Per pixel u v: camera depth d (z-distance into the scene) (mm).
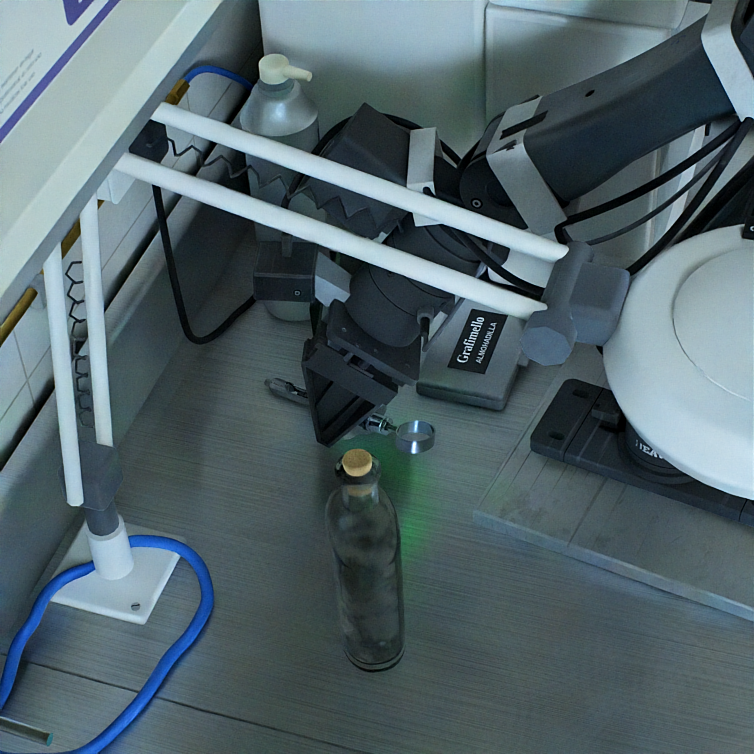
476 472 1148
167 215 1277
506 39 1113
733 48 847
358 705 1008
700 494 1088
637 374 737
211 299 1300
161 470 1165
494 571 1081
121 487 1155
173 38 551
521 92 1141
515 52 1119
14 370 1076
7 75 492
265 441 1181
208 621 1062
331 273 1084
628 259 1221
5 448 1084
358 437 1179
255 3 1368
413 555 1095
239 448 1177
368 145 1009
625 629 1039
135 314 1169
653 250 890
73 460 974
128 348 1169
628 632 1038
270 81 1131
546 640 1037
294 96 1140
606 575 1073
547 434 1141
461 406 1197
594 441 1130
